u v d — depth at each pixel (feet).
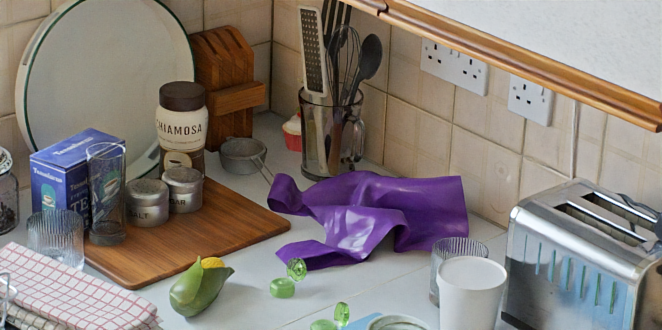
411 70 9.540
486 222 9.384
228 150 9.910
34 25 9.161
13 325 8.234
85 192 8.916
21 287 8.118
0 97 9.178
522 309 8.272
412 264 8.923
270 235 9.102
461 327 8.138
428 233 9.223
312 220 9.317
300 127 10.018
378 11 8.074
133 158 9.779
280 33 10.317
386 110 9.794
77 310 7.951
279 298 8.550
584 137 8.710
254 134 10.281
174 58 9.810
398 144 9.792
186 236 9.008
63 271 8.217
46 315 7.954
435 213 9.217
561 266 7.987
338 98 9.535
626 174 8.567
